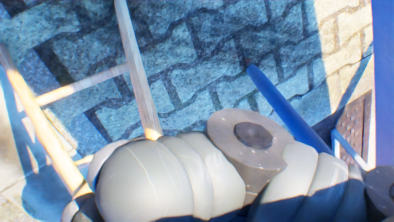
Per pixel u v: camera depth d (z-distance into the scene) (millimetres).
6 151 1244
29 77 1151
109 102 1333
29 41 1088
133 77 1011
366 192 68
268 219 68
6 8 1011
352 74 1866
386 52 604
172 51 1337
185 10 1275
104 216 60
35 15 1057
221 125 73
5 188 1322
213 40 1389
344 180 70
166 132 1528
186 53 1367
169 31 1293
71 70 1201
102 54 1223
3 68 1094
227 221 71
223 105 1585
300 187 68
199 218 63
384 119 726
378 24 584
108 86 1297
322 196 67
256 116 78
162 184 60
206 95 1516
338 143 2093
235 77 1537
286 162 70
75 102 1270
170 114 1487
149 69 1334
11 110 1174
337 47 1713
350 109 2030
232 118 75
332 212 67
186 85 1444
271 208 68
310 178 69
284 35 1529
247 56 1501
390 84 642
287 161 70
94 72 1245
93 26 1161
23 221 1449
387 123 723
